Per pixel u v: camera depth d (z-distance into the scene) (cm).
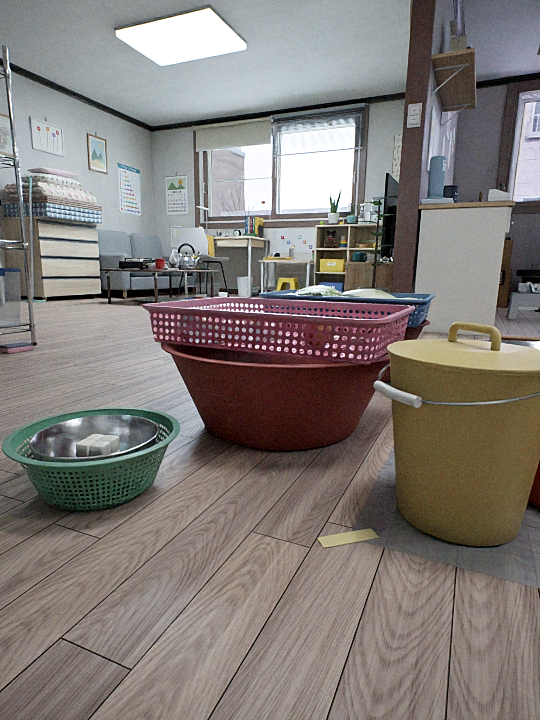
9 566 57.3
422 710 39.6
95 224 495.3
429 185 267.9
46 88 486.1
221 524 67.0
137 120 604.2
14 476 81.3
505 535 62.5
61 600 51.7
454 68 265.0
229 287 631.2
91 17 358.9
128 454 69.6
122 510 70.4
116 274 503.6
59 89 498.2
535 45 393.6
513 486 60.0
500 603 52.3
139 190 626.7
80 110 527.4
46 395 131.2
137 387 141.2
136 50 410.7
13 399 126.9
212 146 600.4
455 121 446.7
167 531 65.0
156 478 81.1
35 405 121.9
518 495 61.0
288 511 70.8
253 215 604.7
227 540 63.1
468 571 57.6
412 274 269.0
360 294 142.3
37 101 477.9
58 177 453.8
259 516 69.2
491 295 259.9
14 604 51.0
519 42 388.4
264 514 69.8
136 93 511.8
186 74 458.6
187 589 53.5
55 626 48.0
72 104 516.9
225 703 39.9
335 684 41.8
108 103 545.4
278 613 50.1
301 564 58.3
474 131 480.6
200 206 584.4
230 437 95.2
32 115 474.2
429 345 65.4
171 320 98.1
